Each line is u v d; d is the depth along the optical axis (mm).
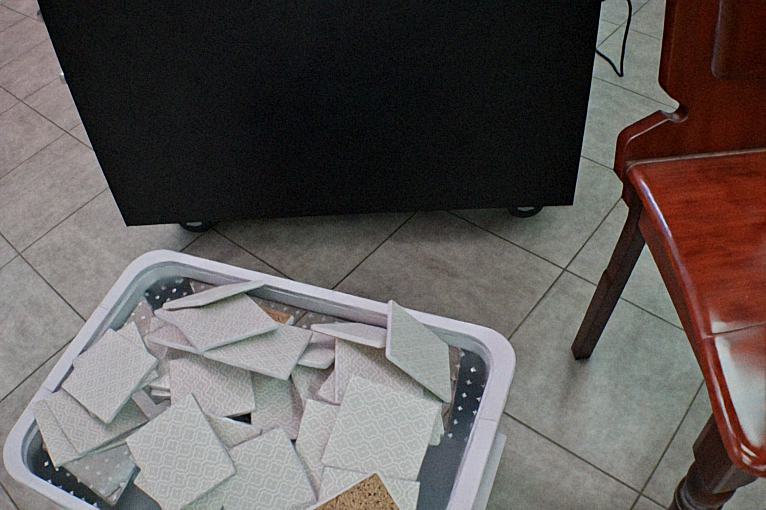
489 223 1329
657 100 1595
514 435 1011
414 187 1177
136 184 1167
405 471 683
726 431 524
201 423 694
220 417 713
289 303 909
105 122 1066
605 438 994
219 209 1213
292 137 1098
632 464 959
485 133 1092
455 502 672
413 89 1031
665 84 703
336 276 1258
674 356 1085
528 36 960
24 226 1420
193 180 1163
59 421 746
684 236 673
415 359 761
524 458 983
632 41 1801
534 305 1182
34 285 1291
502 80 1017
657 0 1985
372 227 1341
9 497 964
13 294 1277
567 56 983
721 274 635
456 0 920
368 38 966
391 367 771
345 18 942
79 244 1365
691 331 650
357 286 1238
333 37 964
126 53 973
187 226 1350
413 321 816
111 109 1048
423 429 700
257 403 748
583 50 975
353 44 973
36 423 771
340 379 739
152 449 698
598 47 1781
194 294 888
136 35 951
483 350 817
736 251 654
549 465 972
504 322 1161
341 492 660
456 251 1283
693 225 683
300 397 750
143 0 909
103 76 1001
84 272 1307
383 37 965
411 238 1314
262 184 1171
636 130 741
